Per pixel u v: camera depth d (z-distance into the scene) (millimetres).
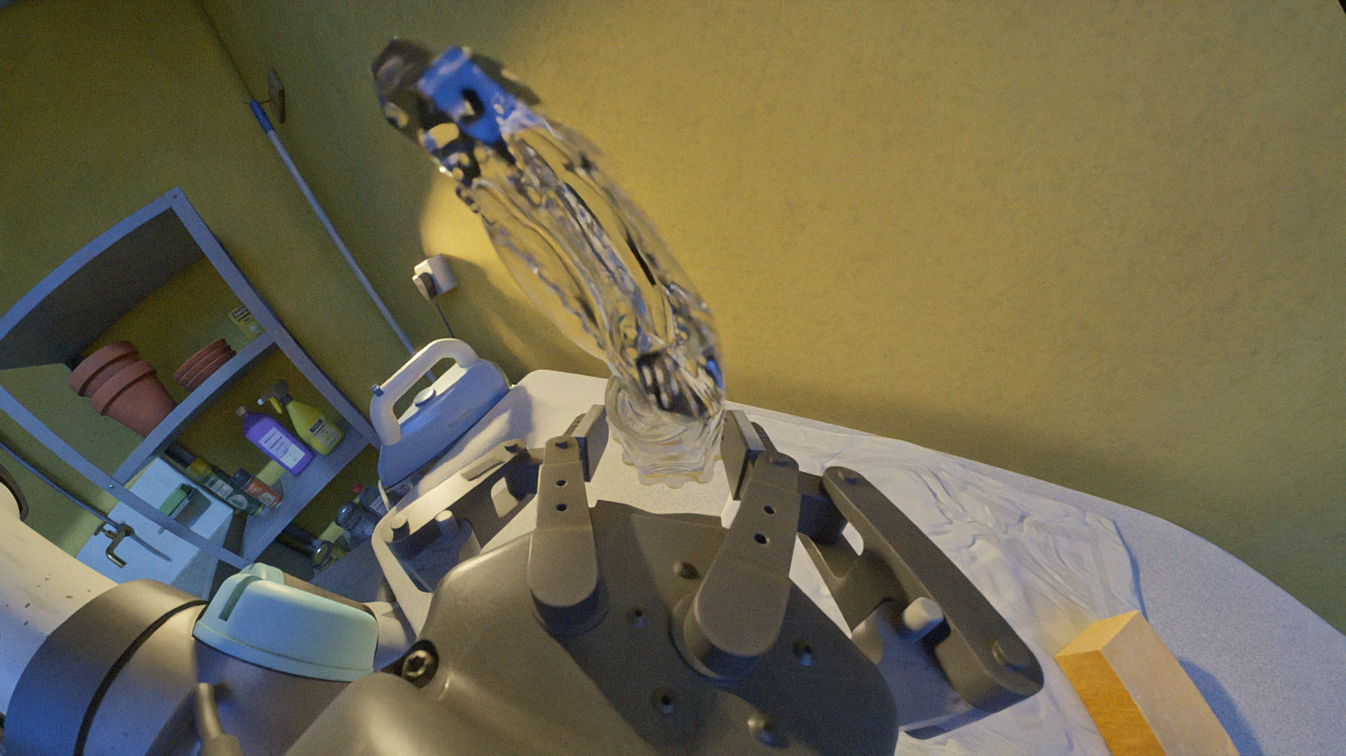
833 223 117
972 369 87
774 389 240
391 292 725
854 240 114
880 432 173
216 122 324
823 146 91
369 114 269
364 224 530
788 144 104
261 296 571
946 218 62
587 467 102
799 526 56
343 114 289
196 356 372
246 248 523
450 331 534
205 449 560
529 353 508
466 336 623
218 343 420
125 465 266
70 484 259
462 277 462
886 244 99
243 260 528
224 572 438
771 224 149
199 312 479
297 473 672
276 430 613
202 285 466
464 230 367
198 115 283
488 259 386
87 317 221
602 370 412
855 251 118
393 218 447
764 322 205
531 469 93
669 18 82
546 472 70
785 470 57
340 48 186
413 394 1077
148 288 342
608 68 127
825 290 150
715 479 198
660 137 151
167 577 468
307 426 623
